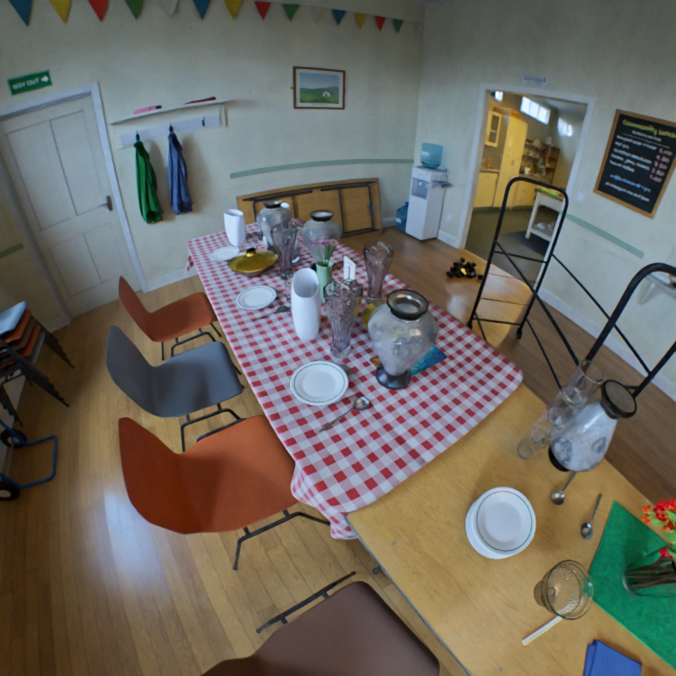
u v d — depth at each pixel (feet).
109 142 5.492
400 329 2.360
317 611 1.994
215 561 3.323
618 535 1.506
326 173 9.962
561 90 5.161
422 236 11.664
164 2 3.826
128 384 3.215
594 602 1.181
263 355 3.243
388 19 6.714
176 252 8.723
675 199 3.955
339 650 1.705
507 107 14.404
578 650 0.968
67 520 3.261
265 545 3.608
